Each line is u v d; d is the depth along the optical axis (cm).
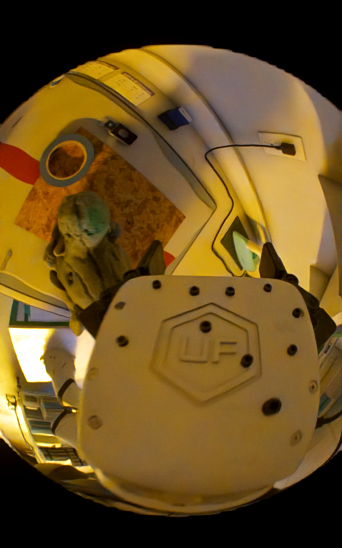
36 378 52.2
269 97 13.4
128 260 30.5
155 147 32.0
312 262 62.1
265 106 16.7
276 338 5.5
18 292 27.0
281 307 6.5
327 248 44.9
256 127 24.8
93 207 9.6
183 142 36.2
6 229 19.8
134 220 39.3
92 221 9.9
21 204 20.2
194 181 44.0
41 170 18.3
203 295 7.6
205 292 7.7
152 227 43.4
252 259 73.5
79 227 9.7
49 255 25.0
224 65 8.8
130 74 14.8
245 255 72.2
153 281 8.4
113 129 23.2
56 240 27.2
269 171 37.4
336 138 10.6
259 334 5.7
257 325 6.0
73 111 15.6
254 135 27.8
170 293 7.9
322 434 68.8
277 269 10.3
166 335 6.3
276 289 7.3
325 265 54.3
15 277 25.2
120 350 6.0
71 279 17.8
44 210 24.5
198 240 58.2
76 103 14.4
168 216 44.7
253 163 38.8
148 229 43.0
